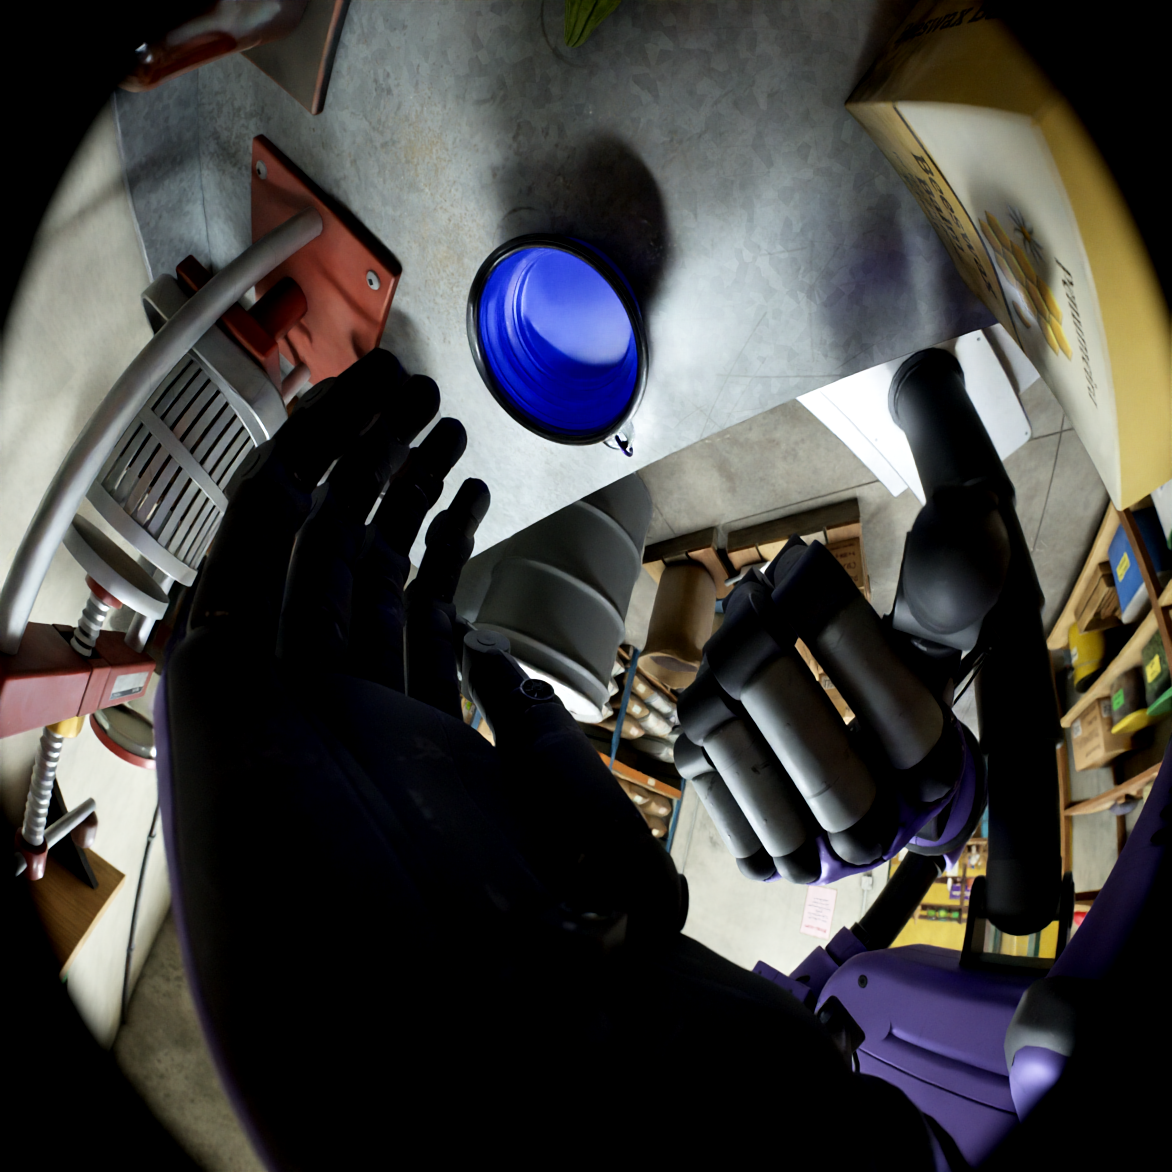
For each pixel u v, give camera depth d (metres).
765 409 0.223
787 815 0.123
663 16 0.075
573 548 1.248
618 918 0.055
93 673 0.096
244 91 0.086
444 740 0.100
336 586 0.109
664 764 3.709
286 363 0.348
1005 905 0.149
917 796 0.087
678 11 0.071
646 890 0.078
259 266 0.147
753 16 0.063
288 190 0.156
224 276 0.126
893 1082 0.129
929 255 0.101
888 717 0.094
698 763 0.163
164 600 0.161
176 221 0.136
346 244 0.196
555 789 0.105
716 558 1.552
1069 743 0.827
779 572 0.144
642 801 2.955
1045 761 0.172
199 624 0.051
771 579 0.160
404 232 0.195
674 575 1.623
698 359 0.216
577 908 0.058
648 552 1.825
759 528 1.424
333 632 0.100
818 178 0.107
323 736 0.050
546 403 0.256
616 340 0.224
